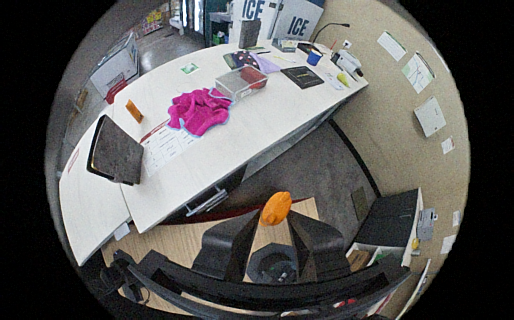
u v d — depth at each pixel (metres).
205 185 0.322
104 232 0.177
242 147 0.376
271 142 0.399
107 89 0.947
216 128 0.381
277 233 0.435
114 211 0.222
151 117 0.351
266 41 0.692
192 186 0.314
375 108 1.034
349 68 0.808
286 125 0.433
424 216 0.427
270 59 0.582
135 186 0.272
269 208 0.104
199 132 0.349
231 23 0.994
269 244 0.409
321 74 0.640
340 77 0.634
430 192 0.551
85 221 0.139
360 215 1.342
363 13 0.338
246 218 0.099
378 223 1.024
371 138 1.280
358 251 0.992
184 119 0.349
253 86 0.394
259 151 0.382
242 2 0.652
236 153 0.367
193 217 0.934
